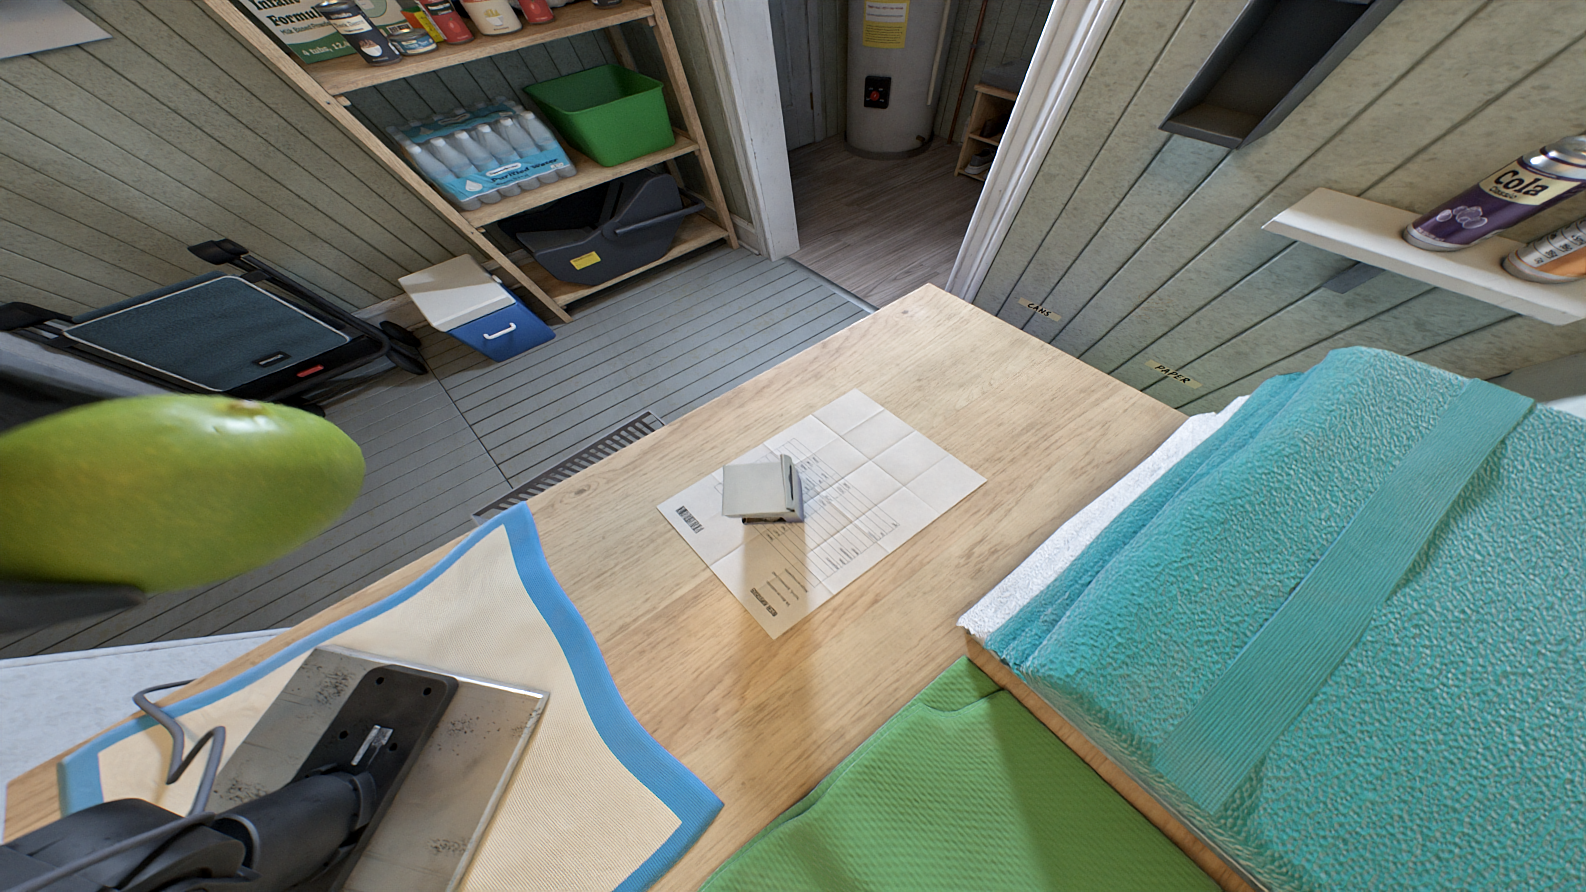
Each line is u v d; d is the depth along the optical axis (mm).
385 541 1264
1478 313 547
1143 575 202
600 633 332
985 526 362
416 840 263
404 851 260
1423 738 159
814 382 457
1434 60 438
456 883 255
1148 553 209
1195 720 168
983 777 267
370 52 922
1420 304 578
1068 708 180
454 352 1685
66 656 403
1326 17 460
